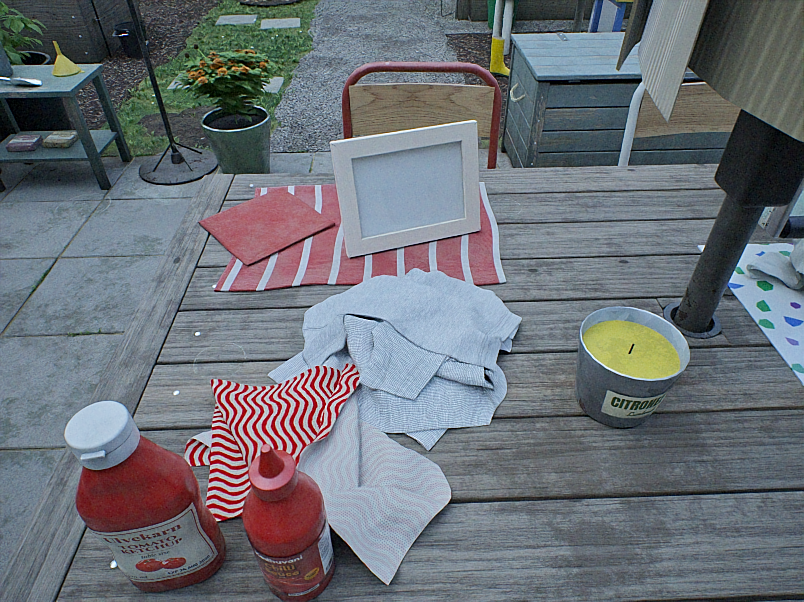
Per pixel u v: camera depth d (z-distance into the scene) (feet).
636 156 7.477
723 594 1.556
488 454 1.908
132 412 2.061
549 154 7.413
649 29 1.671
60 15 12.133
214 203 3.208
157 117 10.361
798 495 1.784
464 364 2.095
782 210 2.054
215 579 1.595
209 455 1.907
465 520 1.726
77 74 7.739
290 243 2.853
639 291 2.574
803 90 1.305
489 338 2.159
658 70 1.561
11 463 4.692
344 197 2.624
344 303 2.425
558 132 7.213
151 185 8.360
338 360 2.178
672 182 3.363
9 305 6.256
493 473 1.852
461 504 1.768
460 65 4.094
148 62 7.732
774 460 1.883
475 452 1.915
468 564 1.623
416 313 2.294
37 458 4.728
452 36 14.284
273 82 11.744
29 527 1.718
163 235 7.326
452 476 1.844
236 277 2.661
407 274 2.649
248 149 7.901
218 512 1.745
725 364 2.221
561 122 7.125
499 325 2.320
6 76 7.644
